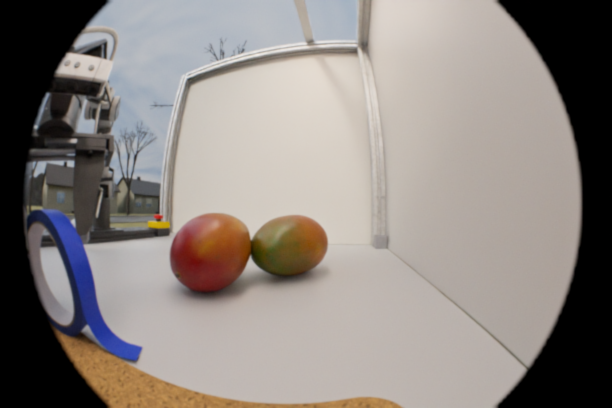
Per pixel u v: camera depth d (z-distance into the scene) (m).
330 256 0.472
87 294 0.065
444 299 0.181
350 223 0.644
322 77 0.678
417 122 0.294
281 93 0.704
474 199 0.150
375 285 0.265
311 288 0.265
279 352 0.122
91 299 0.069
